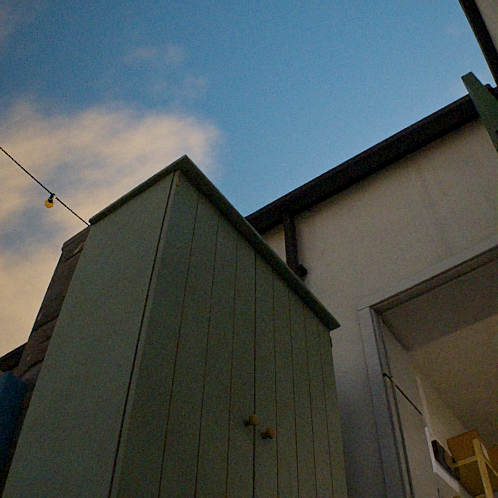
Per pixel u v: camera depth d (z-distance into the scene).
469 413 3.680
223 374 1.313
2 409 1.272
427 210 2.607
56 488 0.957
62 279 1.724
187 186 1.627
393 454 1.847
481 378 3.397
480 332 3.089
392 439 1.893
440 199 2.598
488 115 1.518
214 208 1.717
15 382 1.349
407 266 2.450
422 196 2.697
